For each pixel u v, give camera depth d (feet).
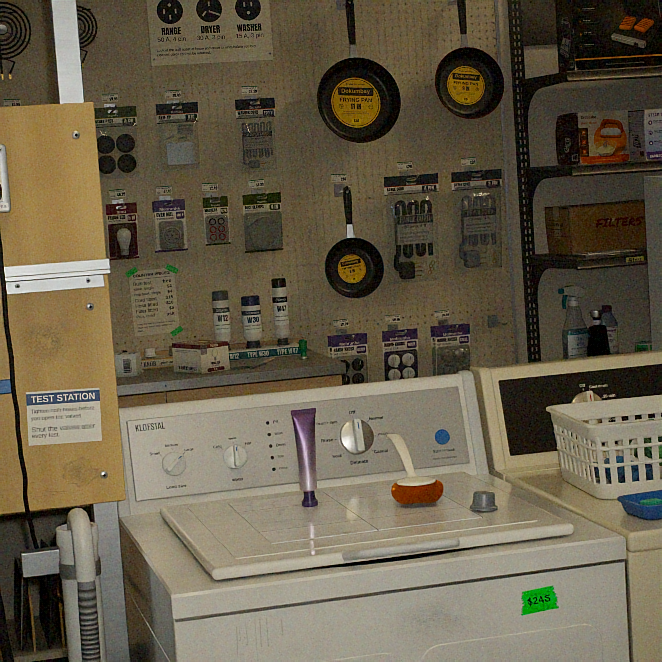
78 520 8.233
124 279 17.611
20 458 8.437
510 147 18.662
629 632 8.335
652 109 17.625
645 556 8.271
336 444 9.863
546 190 18.809
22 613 16.272
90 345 8.650
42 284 8.555
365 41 18.064
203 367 16.491
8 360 8.551
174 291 17.752
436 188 18.179
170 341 17.785
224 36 17.669
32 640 16.358
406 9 18.150
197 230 17.765
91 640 8.230
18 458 8.603
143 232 17.622
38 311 8.570
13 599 17.599
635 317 19.202
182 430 9.674
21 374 8.573
